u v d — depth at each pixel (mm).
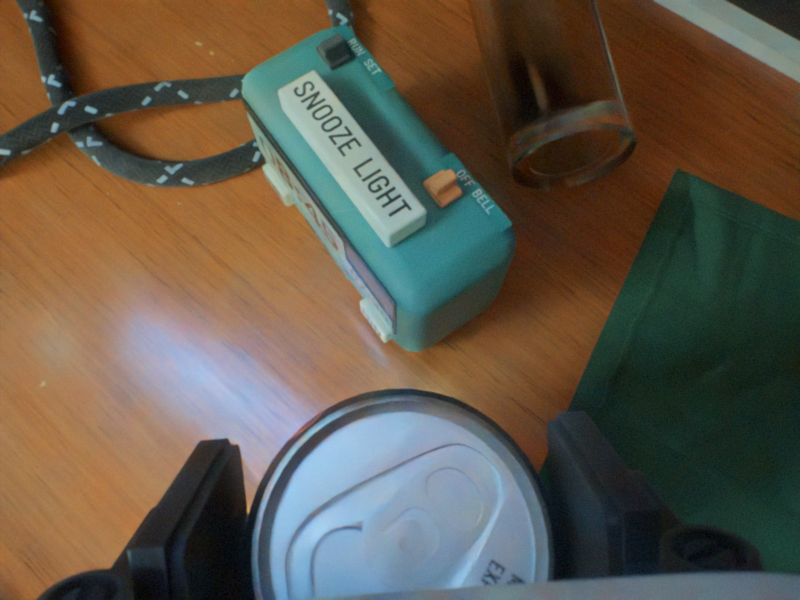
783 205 274
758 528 230
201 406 244
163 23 304
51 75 281
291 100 206
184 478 115
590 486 105
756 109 290
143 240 266
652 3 309
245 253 265
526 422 242
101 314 256
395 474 123
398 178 197
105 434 240
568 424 125
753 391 246
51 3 307
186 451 238
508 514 120
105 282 260
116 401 244
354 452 124
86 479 235
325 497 121
